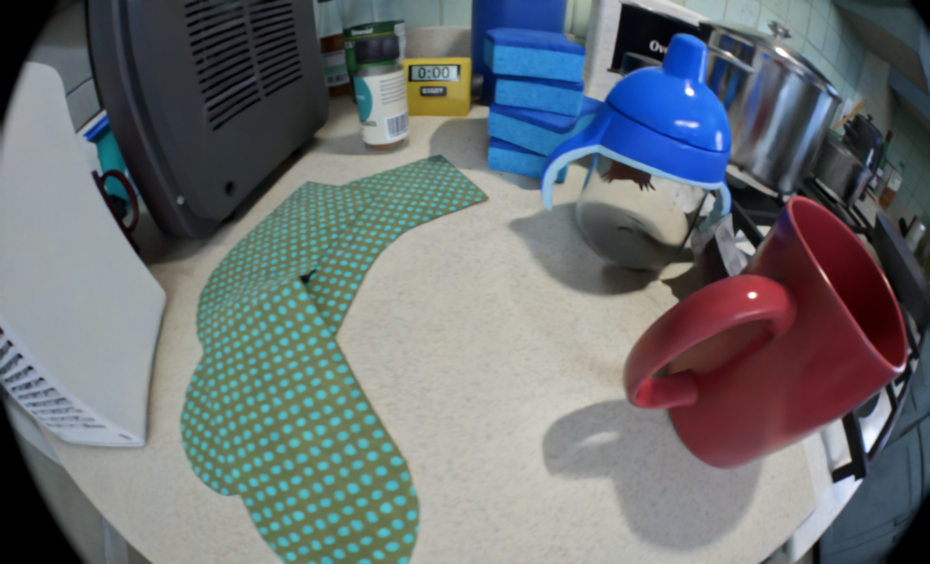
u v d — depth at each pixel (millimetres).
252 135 181
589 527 87
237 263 167
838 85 373
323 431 107
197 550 51
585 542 83
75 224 52
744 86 215
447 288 167
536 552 81
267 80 178
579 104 202
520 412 122
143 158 108
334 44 336
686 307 73
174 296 146
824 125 175
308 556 69
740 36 187
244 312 132
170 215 144
